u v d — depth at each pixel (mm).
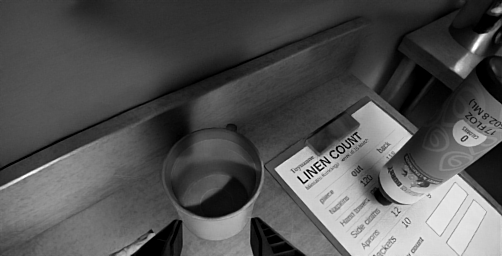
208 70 293
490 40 534
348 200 325
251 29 289
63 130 228
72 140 228
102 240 271
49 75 186
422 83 1180
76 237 269
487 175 1091
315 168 347
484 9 508
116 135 240
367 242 296
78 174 243
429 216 321
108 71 218
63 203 256
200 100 280
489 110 167
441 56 545
